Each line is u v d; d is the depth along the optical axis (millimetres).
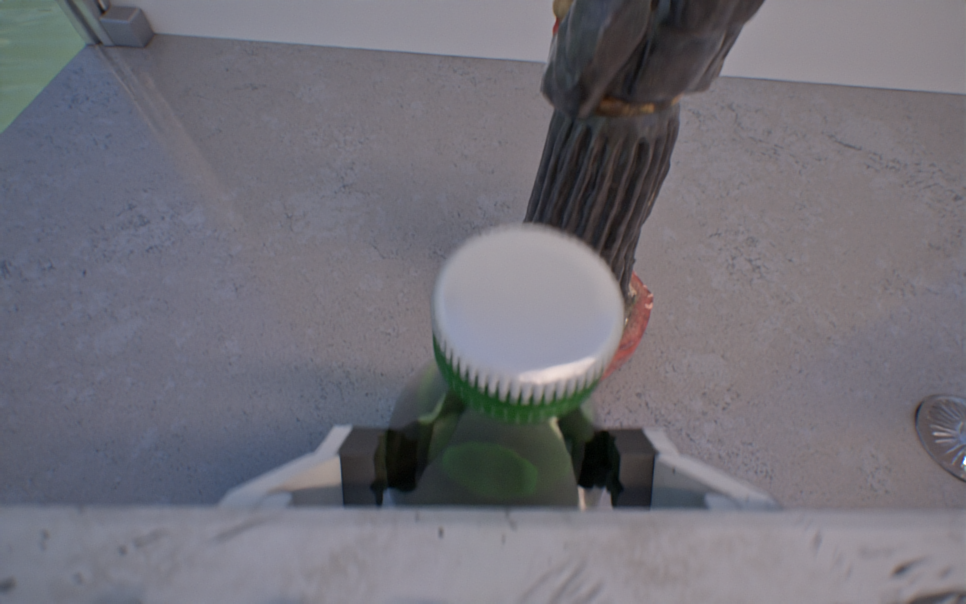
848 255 365
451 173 395
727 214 383
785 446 282
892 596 60
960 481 275
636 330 272
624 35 131
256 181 380
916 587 62
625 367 306
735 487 96
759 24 442
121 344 299
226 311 315
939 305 343
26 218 350
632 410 290
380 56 482
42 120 409
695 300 336
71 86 435
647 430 123
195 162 389
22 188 366
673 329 322
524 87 464
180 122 415
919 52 455
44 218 351
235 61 467
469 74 472
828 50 459
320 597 61
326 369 296
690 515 77
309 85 451
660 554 68
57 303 313
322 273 335
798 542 70
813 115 459
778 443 283
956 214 394
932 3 418
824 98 475
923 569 65
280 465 264
